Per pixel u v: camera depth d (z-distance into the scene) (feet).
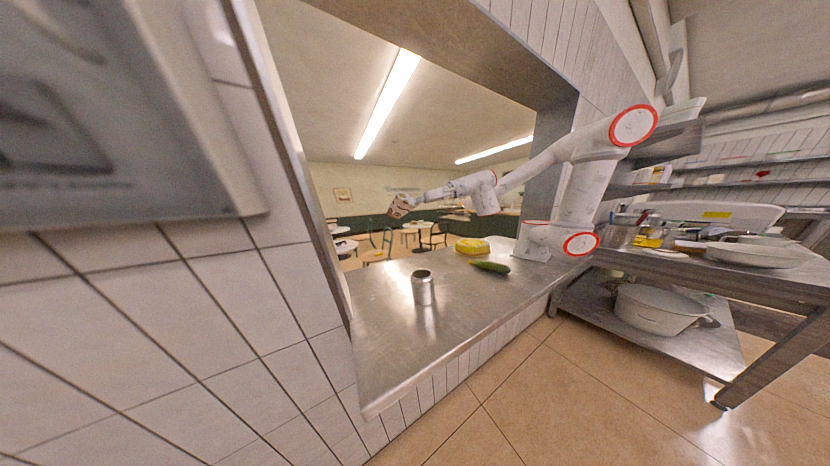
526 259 2.217
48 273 0.557
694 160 7.784
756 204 3.669
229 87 0.637
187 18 0.551
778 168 6.383
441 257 2.433
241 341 0.909
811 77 5.140
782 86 5.552
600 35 1.844
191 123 0.457
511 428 2.154
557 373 2.785
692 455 1.873
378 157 12.349
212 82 0.613
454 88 4.907
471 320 1.169
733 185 7.174
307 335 1.096
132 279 0.652
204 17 0.566
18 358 0.575
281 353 1.042
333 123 6.739
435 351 0.945
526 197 2.820
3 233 0.500
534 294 1.439
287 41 3.271
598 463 1.846
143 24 0.385
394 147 10.167
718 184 7.025
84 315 0.619
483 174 1.498
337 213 14.351
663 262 2.331
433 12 1.048
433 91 5.002
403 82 4.359
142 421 0.793
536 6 1.272
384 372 0.842
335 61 3.784
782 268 1.807
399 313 1.274
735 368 2.288
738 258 1.957
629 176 4.637
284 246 0.882
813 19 3.301
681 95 5.085
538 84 1.784
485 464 1.874
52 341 0.599
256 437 1.122
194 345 0.810
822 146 5.744
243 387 0.985
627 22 2.074
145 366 0.743
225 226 0.744
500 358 3.084
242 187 0.604
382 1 0.978
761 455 1.851
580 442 2.007
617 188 2.567
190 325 0.781
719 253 2.080
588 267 5.459
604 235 3.035
